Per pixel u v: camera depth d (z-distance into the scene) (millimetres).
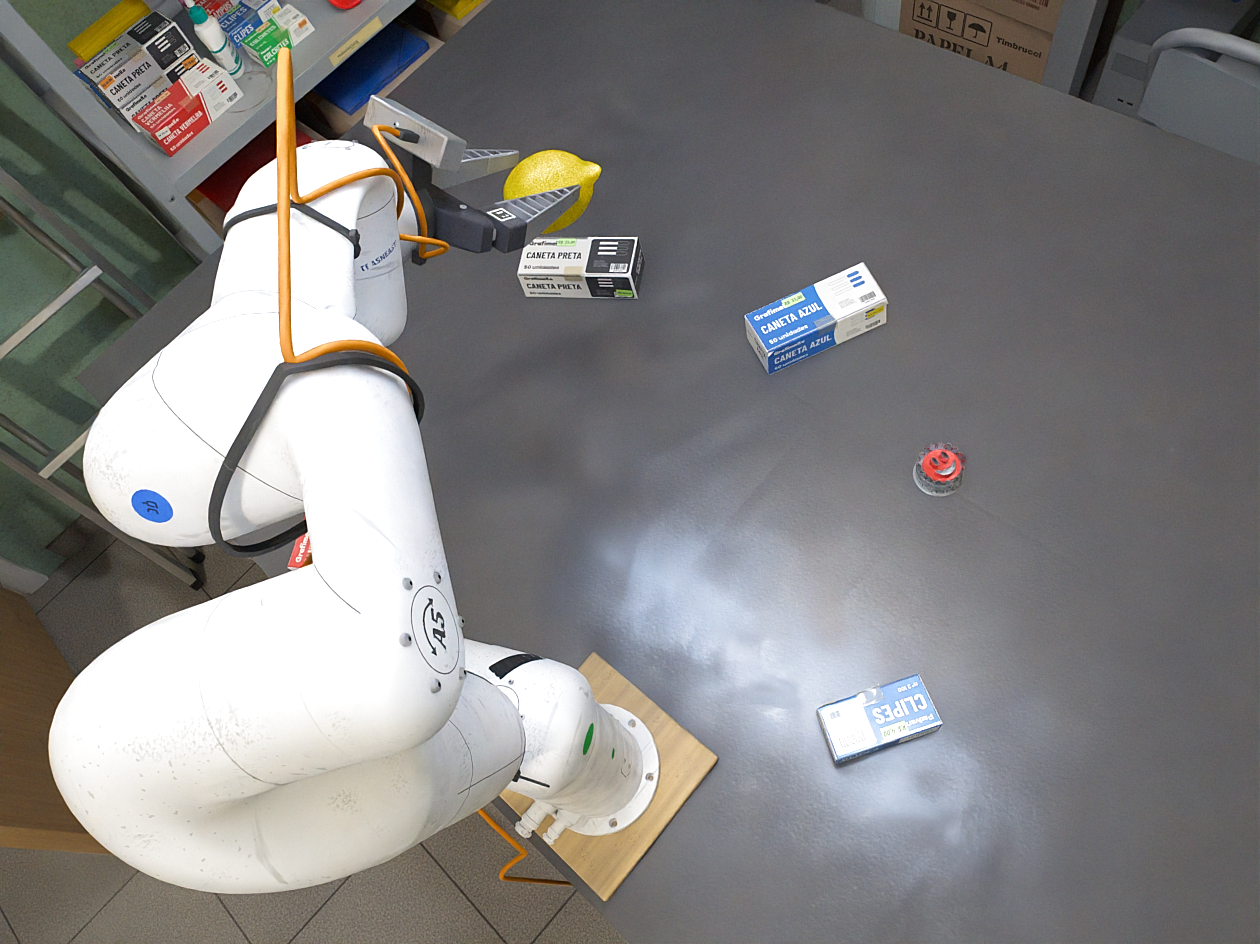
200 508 379
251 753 338
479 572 1020
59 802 1531
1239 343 962
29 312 1729
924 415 997
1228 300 986
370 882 1650
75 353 1843
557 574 1000
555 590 992
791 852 831
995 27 1960
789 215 1157
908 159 1159
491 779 510
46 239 1546
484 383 1135
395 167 658
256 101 1403
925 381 1015
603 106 1312
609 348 1121
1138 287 1014
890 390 1019
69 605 2051
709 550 977
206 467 367
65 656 1993
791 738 875
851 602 922
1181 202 1052
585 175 864
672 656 934
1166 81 1235
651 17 1376
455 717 486
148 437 369
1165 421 940
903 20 2115
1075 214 1073
